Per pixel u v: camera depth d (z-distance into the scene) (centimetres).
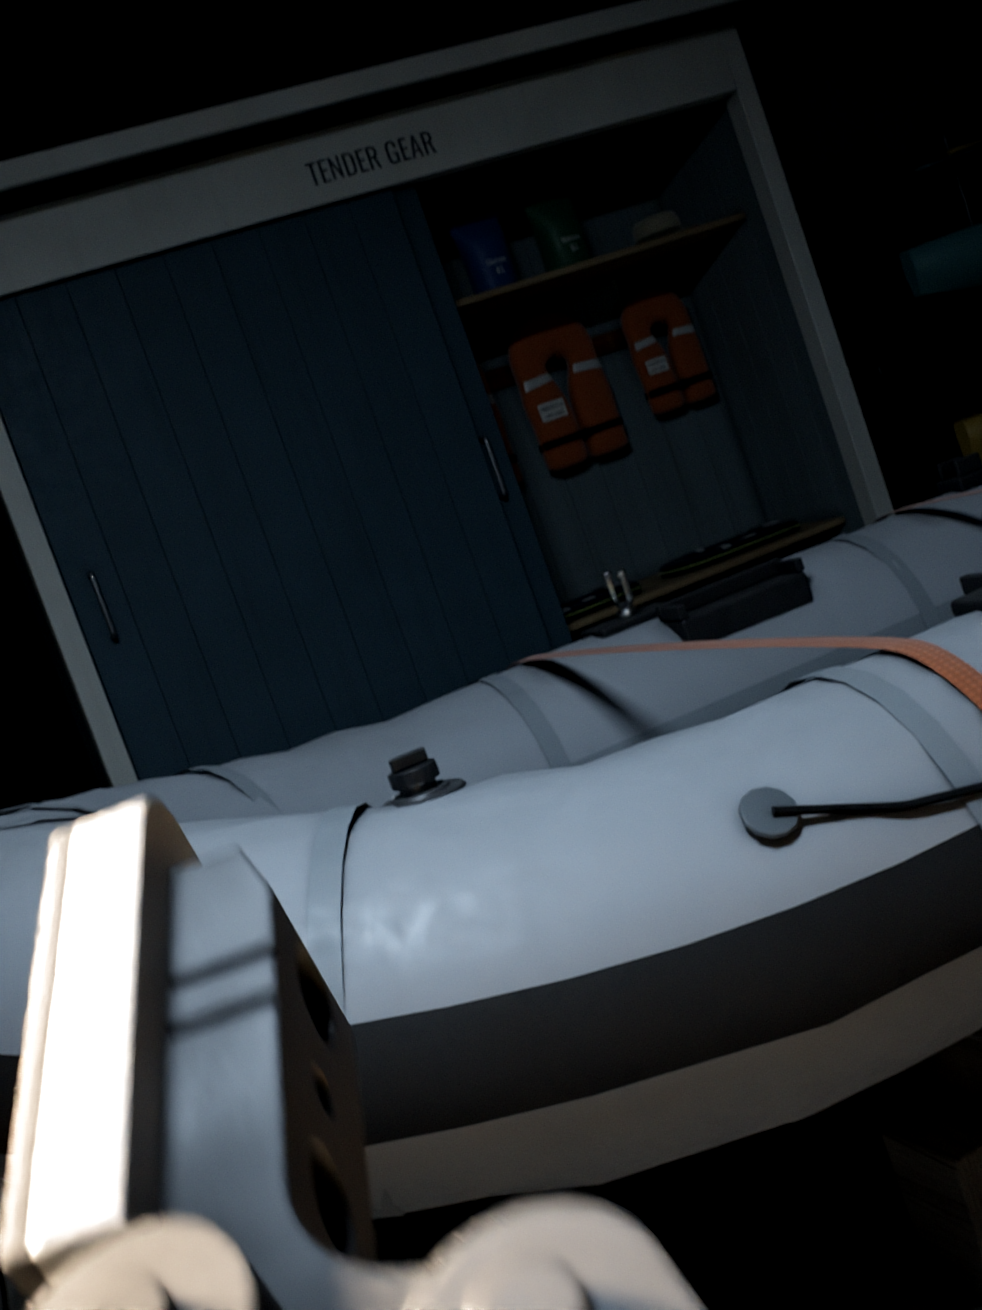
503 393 557.6
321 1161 9.0
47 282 433.8
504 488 478.3
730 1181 222.4
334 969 145.8
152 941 9.6
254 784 239.3
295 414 457.7
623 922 146.1
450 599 472.6
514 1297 6.3
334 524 461.0
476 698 265.2
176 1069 8.9
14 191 422.8
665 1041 145.1
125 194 441.1
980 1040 171.1
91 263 437.6
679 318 571.2
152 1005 9.2
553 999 143.5
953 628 175.8
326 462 460.5
